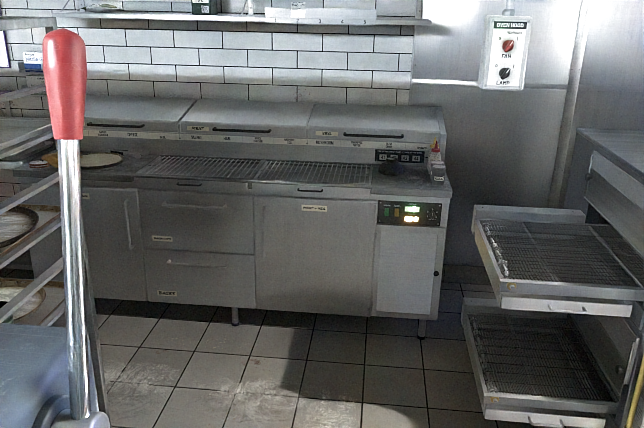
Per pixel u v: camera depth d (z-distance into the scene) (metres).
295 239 2.993
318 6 3.369
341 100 3.543
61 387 0.697
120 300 3.568
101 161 3.143
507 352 2.734
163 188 2.998
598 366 2.571
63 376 0.700
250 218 2.979
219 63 3.546
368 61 3.446
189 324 3.320
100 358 2.033
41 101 3.756
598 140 2.595
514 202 3.647
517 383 2.349
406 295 3.056
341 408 2.662
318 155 3.255
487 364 2.466
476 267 3.828
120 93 3.679
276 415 2.610
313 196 2.924
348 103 3.545
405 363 2.999
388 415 2.623
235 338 3.192
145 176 2.953
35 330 0.749
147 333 3.225
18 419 0.616
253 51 3.498
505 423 2.586
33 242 1.629
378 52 3.424
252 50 3.497
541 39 3.300
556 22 3.261
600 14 3.223
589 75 3.339
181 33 3.507
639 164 2.220
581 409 2.273
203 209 2.990
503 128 3.496
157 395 2.727
